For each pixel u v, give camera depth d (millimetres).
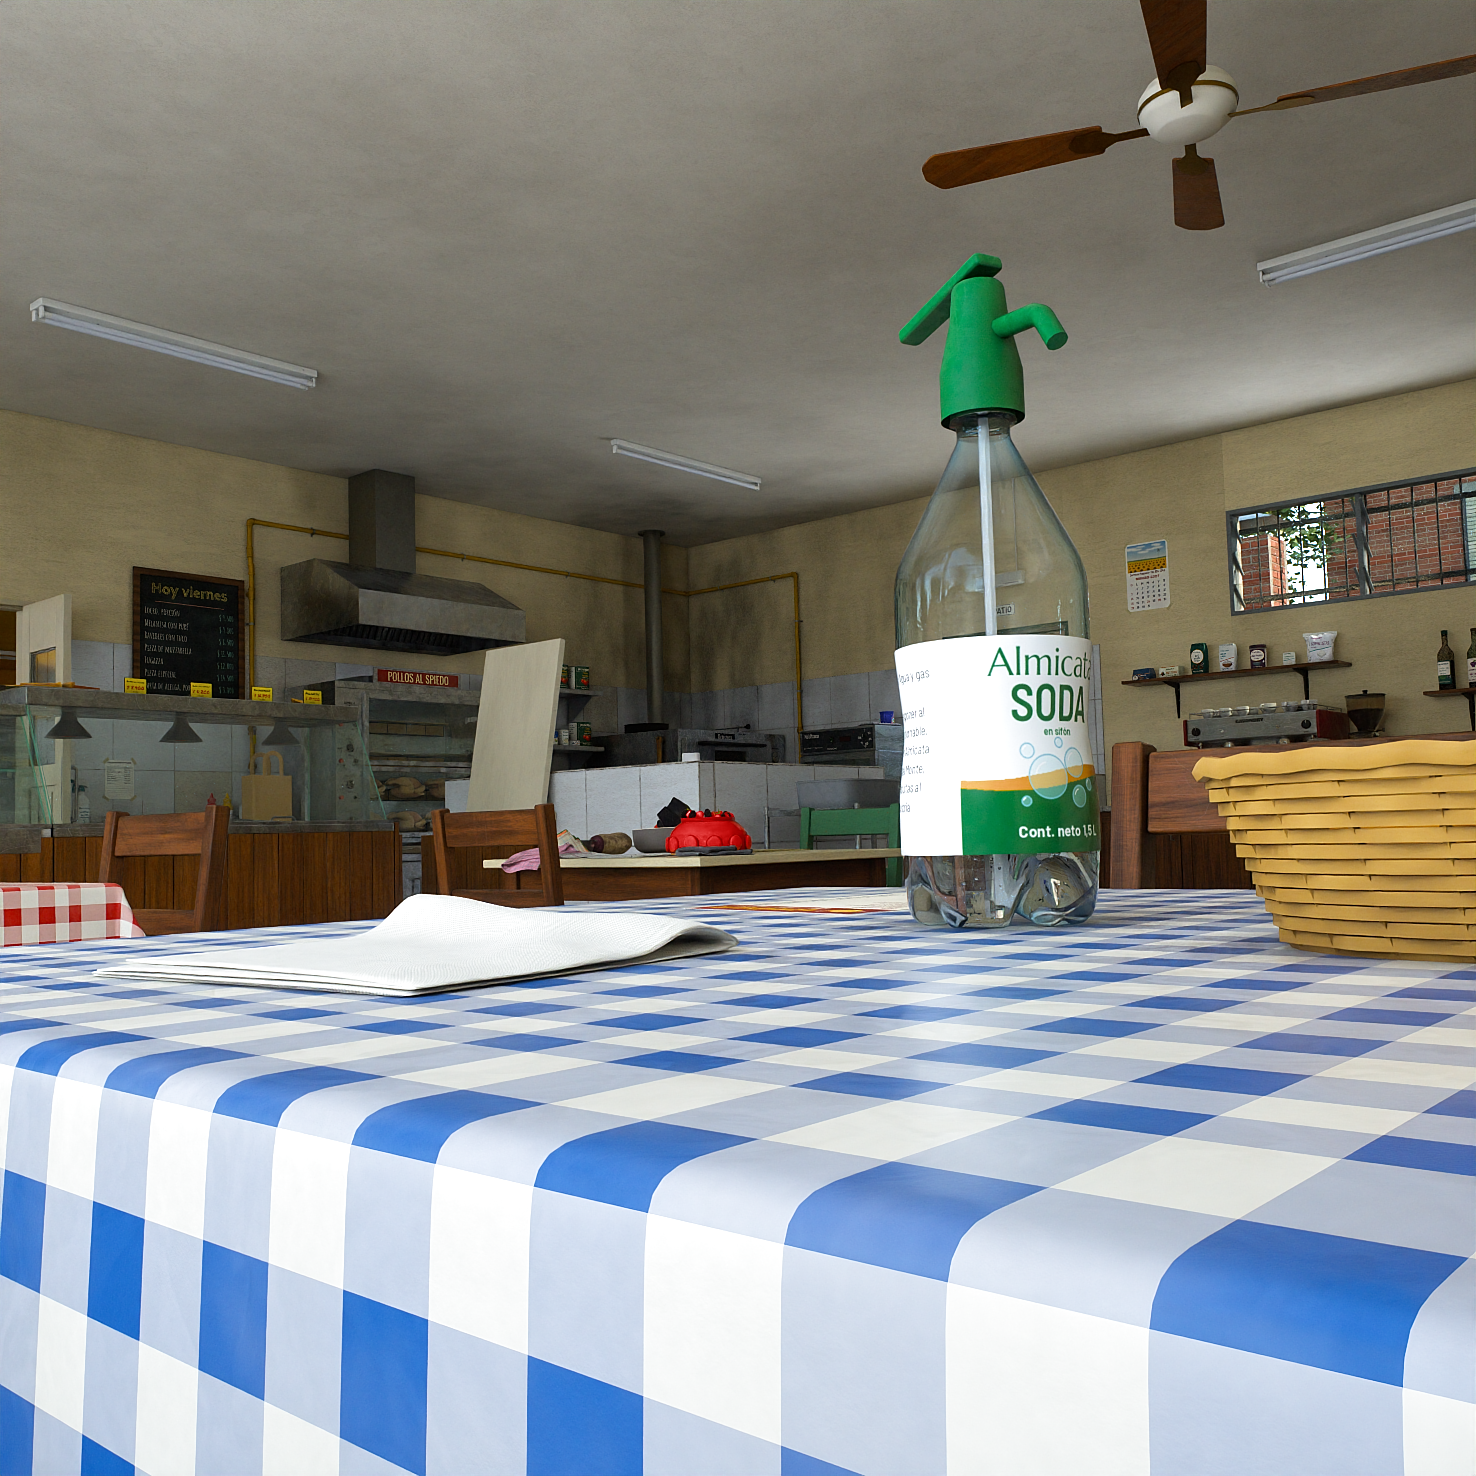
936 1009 361
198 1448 270
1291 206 4942
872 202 4821
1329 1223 161
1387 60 4006
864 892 1063
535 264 5264
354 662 8229
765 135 4339
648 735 9134
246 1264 263
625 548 10023
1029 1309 154
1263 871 497
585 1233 202
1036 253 5288
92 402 6738
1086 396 7069
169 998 439
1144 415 7425
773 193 4733
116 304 5539
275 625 7849
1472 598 6923
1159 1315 145
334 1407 241
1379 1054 274
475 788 6306
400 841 5423
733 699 10162
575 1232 204
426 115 4164
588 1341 200
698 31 3768
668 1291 190
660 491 8776
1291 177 4719
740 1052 299
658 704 9811
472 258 5194
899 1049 297
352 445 7582
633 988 431
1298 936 493
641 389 6767
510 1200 214
